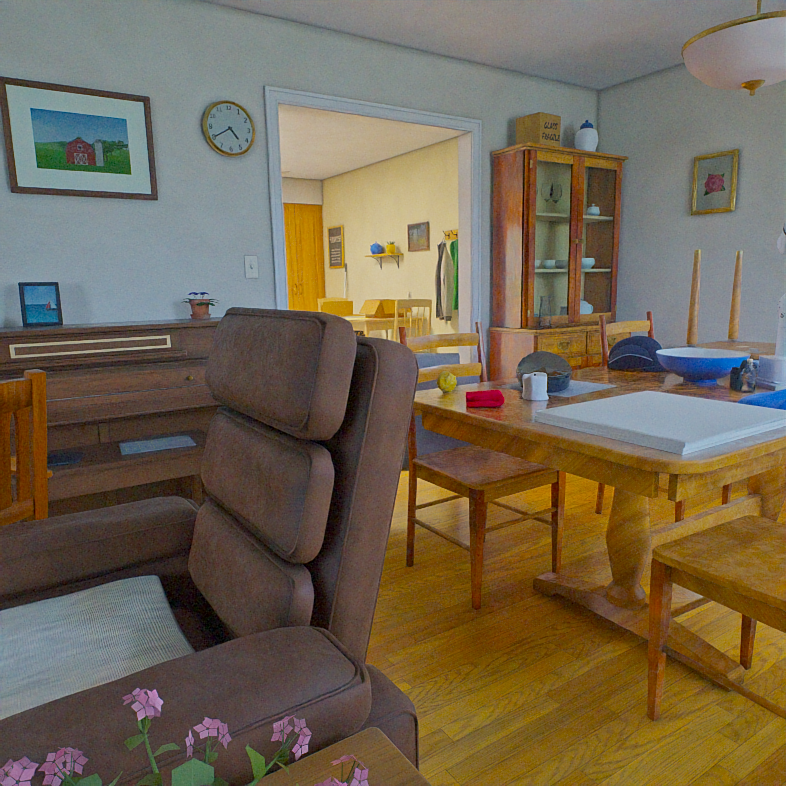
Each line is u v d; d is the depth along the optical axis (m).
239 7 3.054
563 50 3.715
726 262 3.899
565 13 3.200
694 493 1.301
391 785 0.659
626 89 4.336
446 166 6.030
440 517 2.977
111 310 2.949
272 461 0.963
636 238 4.405
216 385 1.141
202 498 2.927
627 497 1.876
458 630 2.009
